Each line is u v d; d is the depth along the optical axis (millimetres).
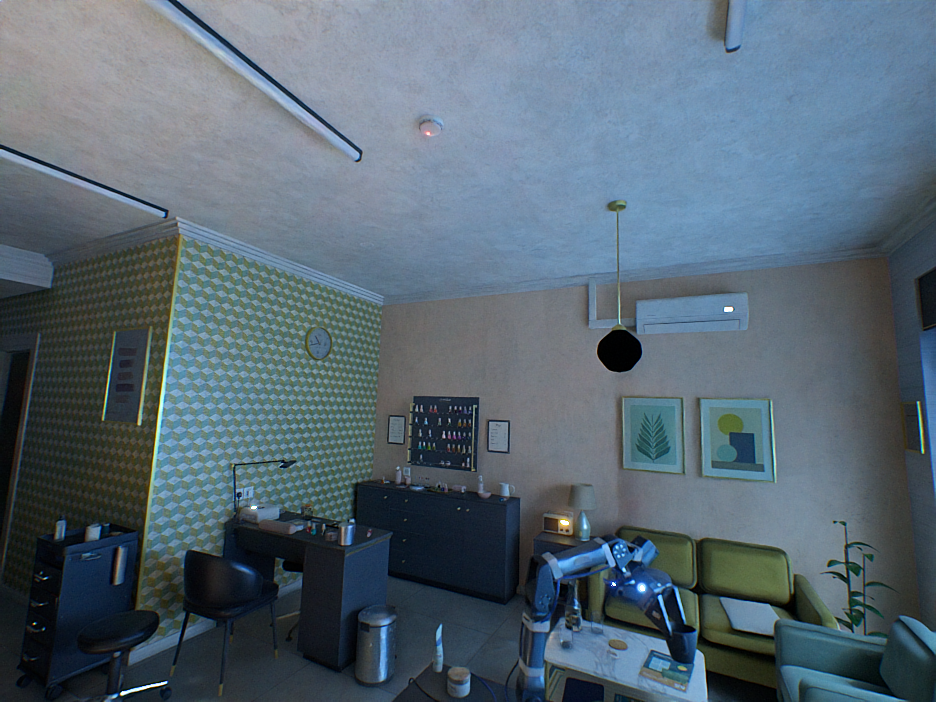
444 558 3961
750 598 2959
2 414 4574
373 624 2626
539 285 4193
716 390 3449
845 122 1818
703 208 2619
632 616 2801
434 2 1336
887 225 2769
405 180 2403
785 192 2402
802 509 3114
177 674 2650
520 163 2200
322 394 4231
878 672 2121
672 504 3489
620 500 3668
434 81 1661
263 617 3378
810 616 2545
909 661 1816
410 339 4860
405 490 4236
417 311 4864
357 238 3273
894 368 2983
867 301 3093
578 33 1429
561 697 2328
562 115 1831
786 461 3190
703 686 2025
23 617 3263
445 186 2455
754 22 1369
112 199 2751
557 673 2774
